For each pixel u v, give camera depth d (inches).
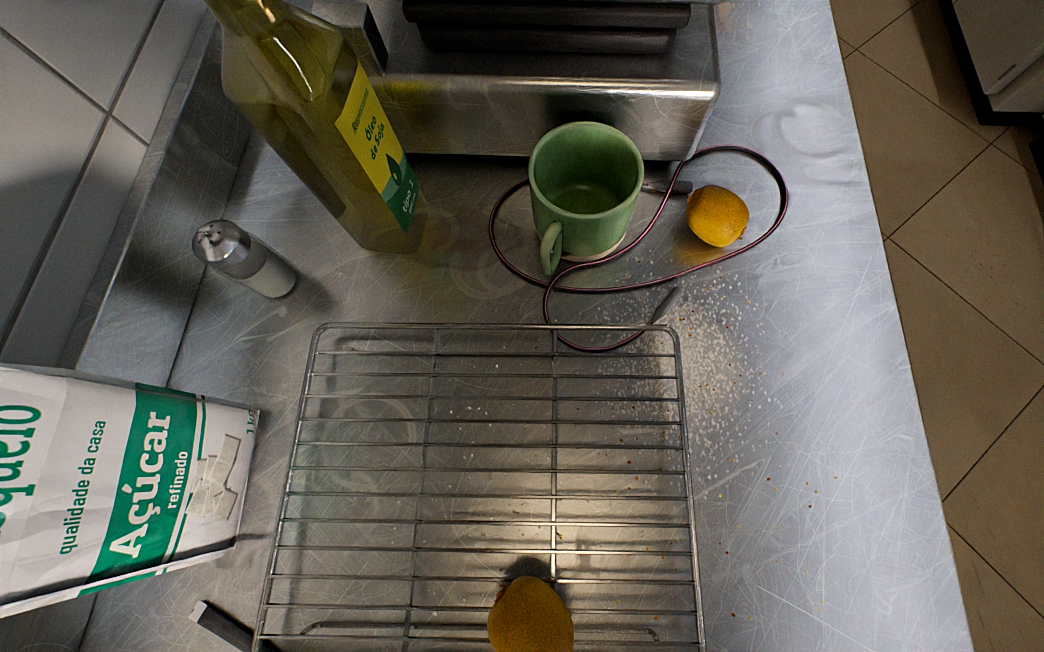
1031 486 45.44
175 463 10.29
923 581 11.92
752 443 13.14
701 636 10.92
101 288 12.03
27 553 7.42
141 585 12.13
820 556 12.15
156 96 13.89
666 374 13.83
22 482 7.53
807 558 12.13
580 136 13.57
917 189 57.17
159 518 9.83
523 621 9.67
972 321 51.28
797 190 15.97
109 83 12.46
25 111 10.57
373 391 13.80
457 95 13.16
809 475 12.83
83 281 11.99
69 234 11.61
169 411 10.29
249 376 14.00
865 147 59.42
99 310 11.84
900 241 54.77
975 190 57.02
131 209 12.84
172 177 13.82
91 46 11.96
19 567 7.31
